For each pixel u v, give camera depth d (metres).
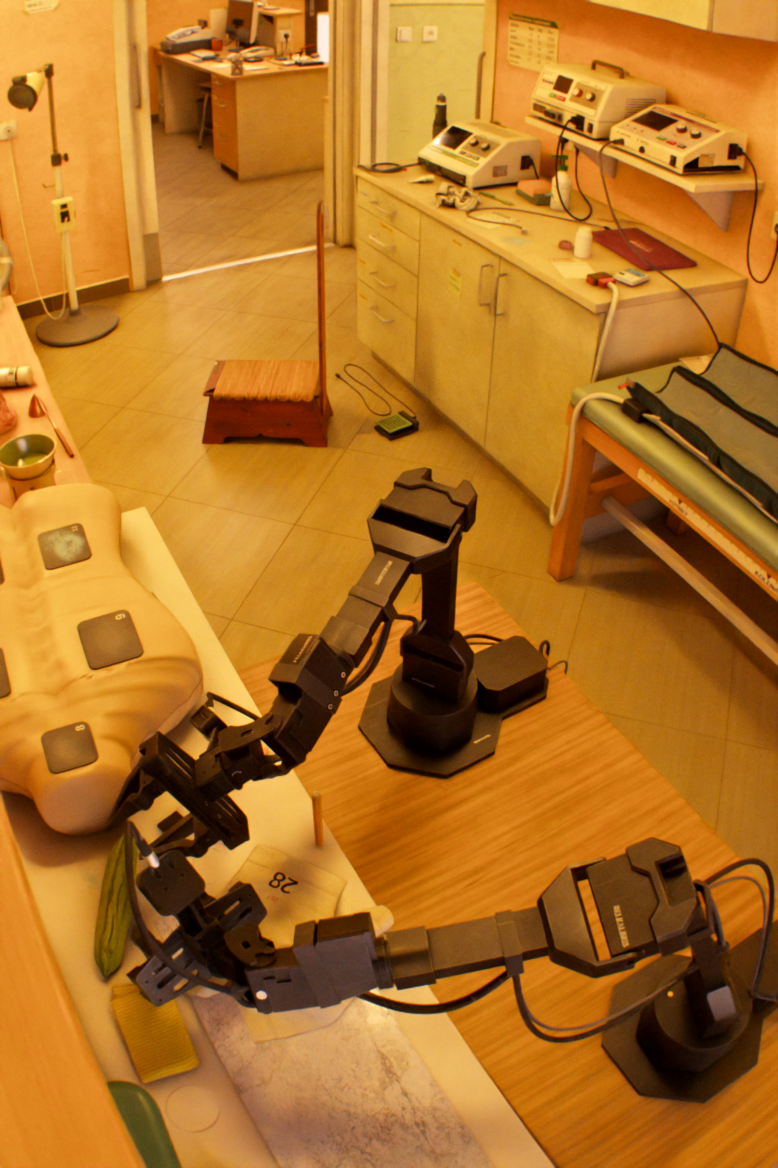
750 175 2.354
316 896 0.985
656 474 2.165
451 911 1.143
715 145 2.235
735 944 1.090
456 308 2.939
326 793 1.284
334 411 3.423
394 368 3.465
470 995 0.750
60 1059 0.230
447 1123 0.783
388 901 1.153
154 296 4.238
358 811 1.262
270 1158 0.750
